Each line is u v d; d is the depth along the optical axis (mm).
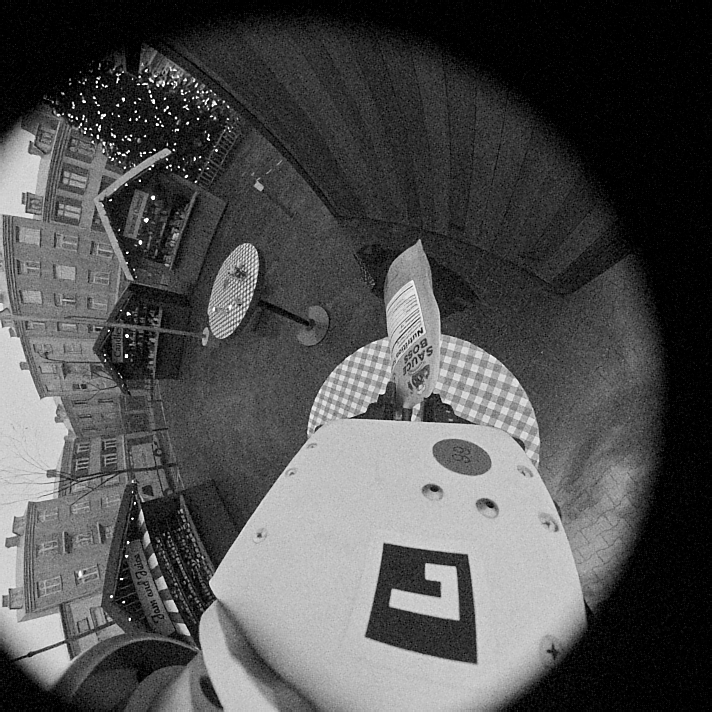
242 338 2789
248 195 2724
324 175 918
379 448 60
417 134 303
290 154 790
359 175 768
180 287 6504
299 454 76
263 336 2406
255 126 564
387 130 357
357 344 1494
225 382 3252
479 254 709
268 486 2486
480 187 348
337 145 582
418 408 388
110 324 1915
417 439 58
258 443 2593
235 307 984
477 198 411
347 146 562
